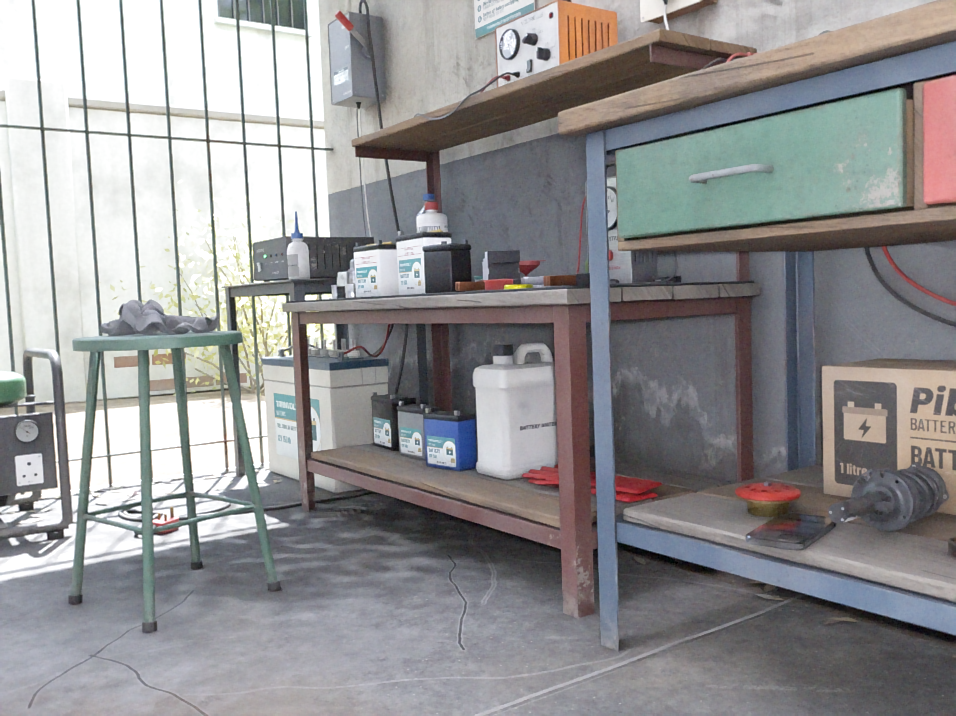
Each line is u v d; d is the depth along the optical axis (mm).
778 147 1068
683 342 1961
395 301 1908
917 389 1277
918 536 1149
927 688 1211
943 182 913
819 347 1690
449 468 2049
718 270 1869
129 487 2831
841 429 1377
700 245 1251
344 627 1525
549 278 1583
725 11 1809
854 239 1248
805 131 1037
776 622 1472
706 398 1920
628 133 1286
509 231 2433
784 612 1516
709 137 1149
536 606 1593
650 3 1902
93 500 2653
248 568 1893
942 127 910
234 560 1959
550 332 2323
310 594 1707
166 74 2893
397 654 1398
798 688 1226
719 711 1167
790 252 1644
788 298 1646
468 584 1731
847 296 1636
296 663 1378
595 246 1352
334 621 1556
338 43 2897
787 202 1063
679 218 1199
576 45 1912
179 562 1960
